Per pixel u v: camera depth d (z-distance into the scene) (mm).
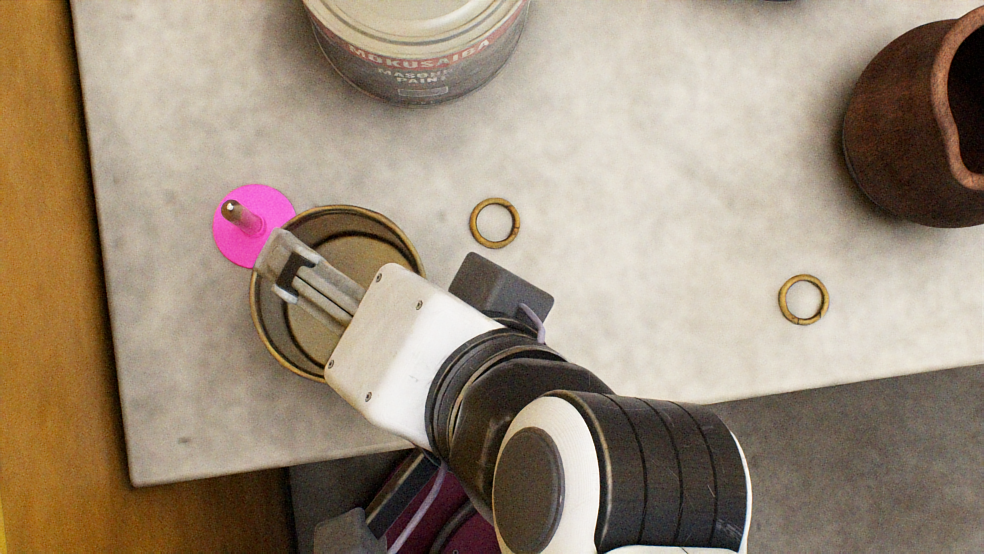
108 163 944
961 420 1818
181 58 950
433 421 566
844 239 957
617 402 488
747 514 491
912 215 887
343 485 1786
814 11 966
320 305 644
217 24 952
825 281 955
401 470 590
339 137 950
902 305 955
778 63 963
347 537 578
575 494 462
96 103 946
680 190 955
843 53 965
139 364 936
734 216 956
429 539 1739
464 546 1647
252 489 1499
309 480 1785
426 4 801
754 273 954
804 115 962
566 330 947
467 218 949
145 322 938
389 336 576
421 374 567
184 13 952
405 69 831
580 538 459
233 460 934
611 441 466
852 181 960
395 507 588
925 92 792
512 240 946
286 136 949
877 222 959
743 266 954
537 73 957
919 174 832
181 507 1116
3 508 689
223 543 1281
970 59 925
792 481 1805
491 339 571
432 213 949
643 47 961
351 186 948
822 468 1808
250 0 954
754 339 951
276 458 935
